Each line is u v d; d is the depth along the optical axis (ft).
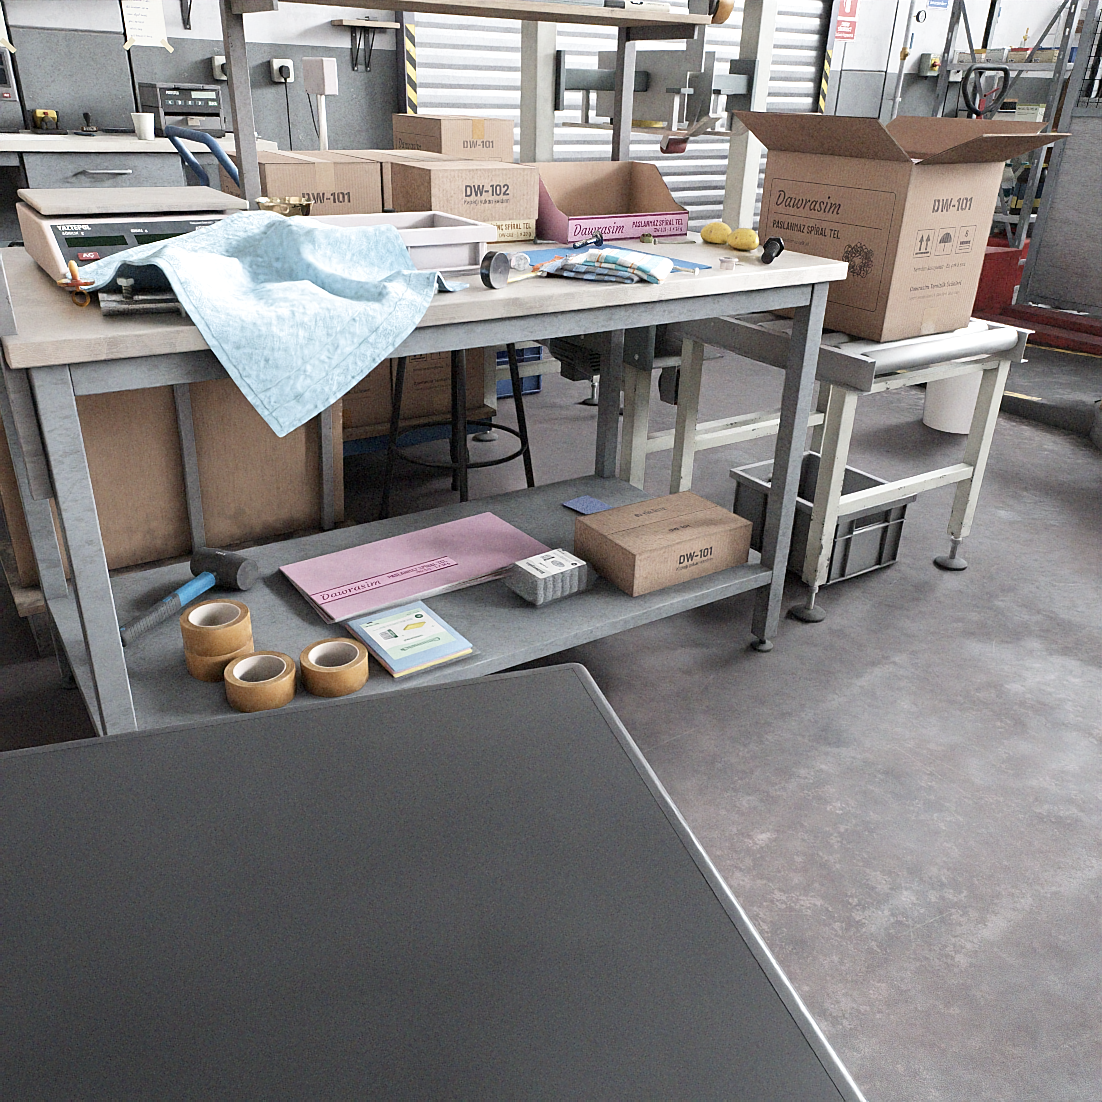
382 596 5.995
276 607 5.952
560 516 7.335
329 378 4.196
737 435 8.470
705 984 1.330
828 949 4.539
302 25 13.562
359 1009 1.279
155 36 12.659
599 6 5.808
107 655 4.233
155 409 6.507
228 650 5.157
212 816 1.599
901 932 4.647
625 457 8.616
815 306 5.861
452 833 1.578
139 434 6.530
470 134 11.454
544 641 5.682
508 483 9.668
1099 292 16.596
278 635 5.656
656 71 8.560
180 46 12.855
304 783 1.679
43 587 5.909
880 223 6.584
